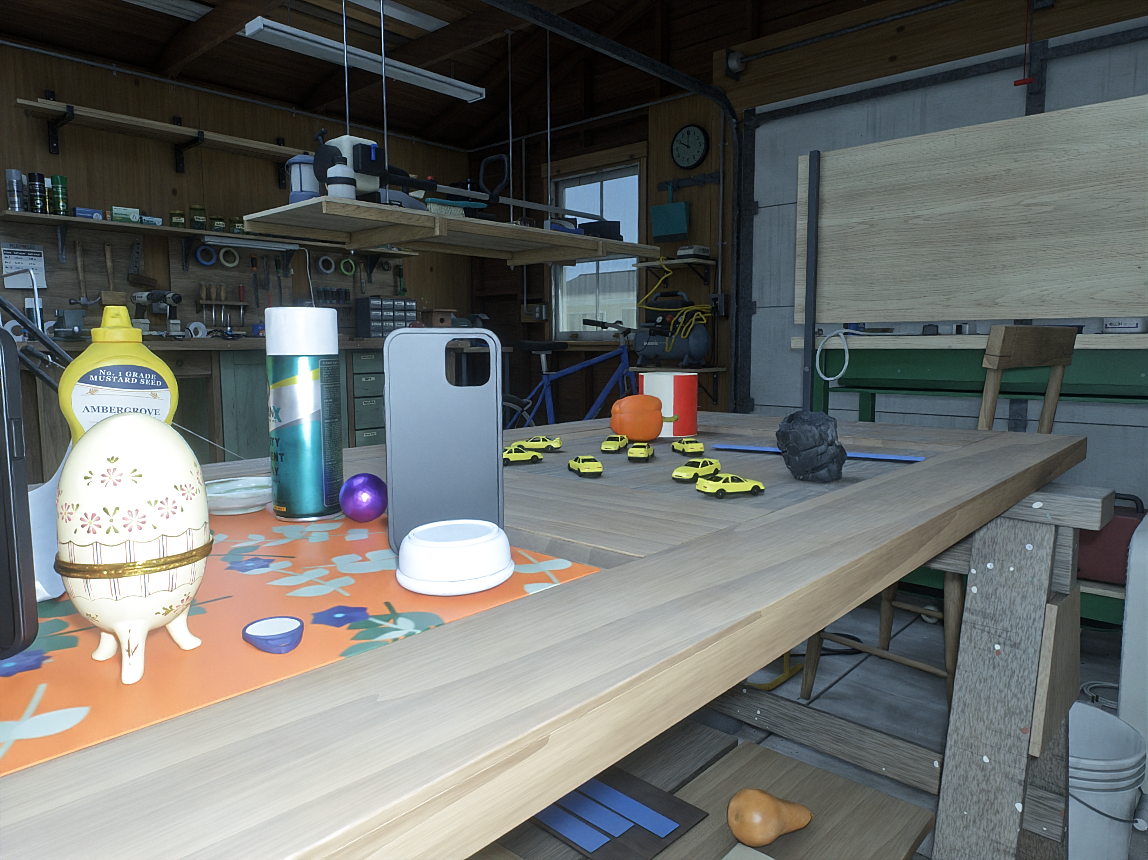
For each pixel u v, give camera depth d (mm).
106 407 685
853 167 2256
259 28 3101
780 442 860
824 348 2361
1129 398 1940
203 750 277
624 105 4877
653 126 4629
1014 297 2002
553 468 958
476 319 5622
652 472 928
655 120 4616
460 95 3952
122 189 4066
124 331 694
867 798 1054
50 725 313
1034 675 906
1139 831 1379
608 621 404
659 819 1000
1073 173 1894
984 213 2034
